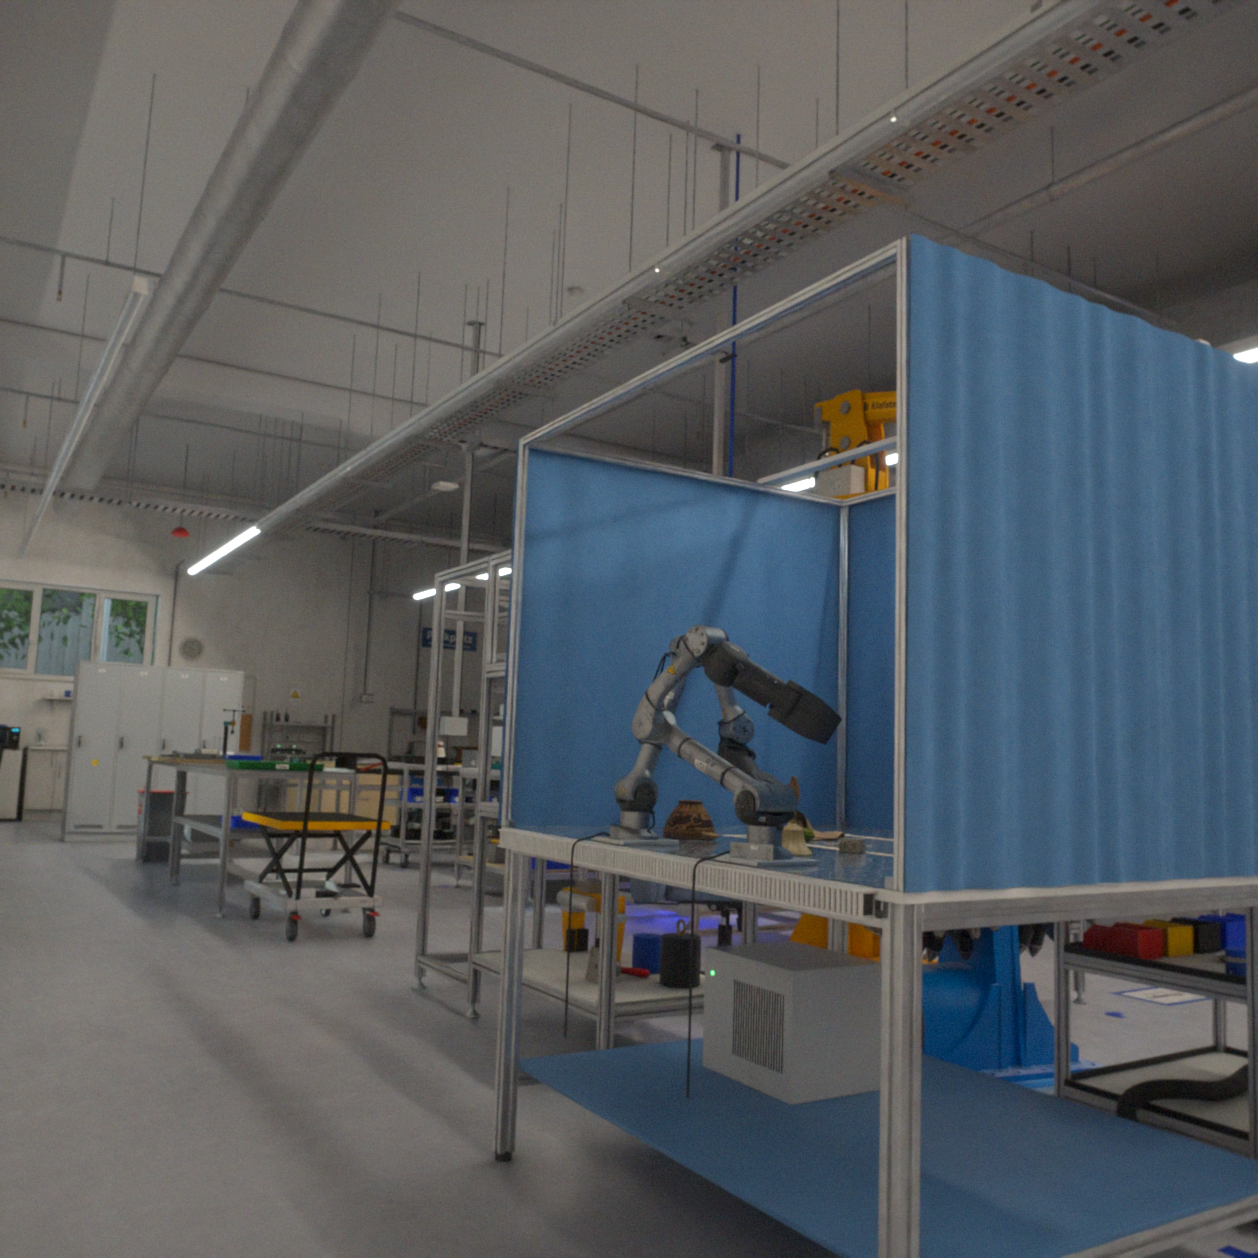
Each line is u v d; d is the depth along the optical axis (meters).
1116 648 1.952
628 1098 2.542
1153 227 7.087
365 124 6.237
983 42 3.431
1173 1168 2.180
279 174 5.327
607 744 3.085
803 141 6.266
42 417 12.118
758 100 5.567
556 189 6.897
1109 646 1.936
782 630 3.434
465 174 6.751
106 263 7.094
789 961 2.694
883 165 4.191
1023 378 1.884
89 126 6.325
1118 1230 1.874
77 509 13.237
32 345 9.408
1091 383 1.985
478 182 6.842
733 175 6.660
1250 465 2.227
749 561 3.382
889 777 3.322
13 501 14.141
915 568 1.712
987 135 3.963
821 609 3.516
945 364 1.785
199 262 6.332
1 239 6.784
